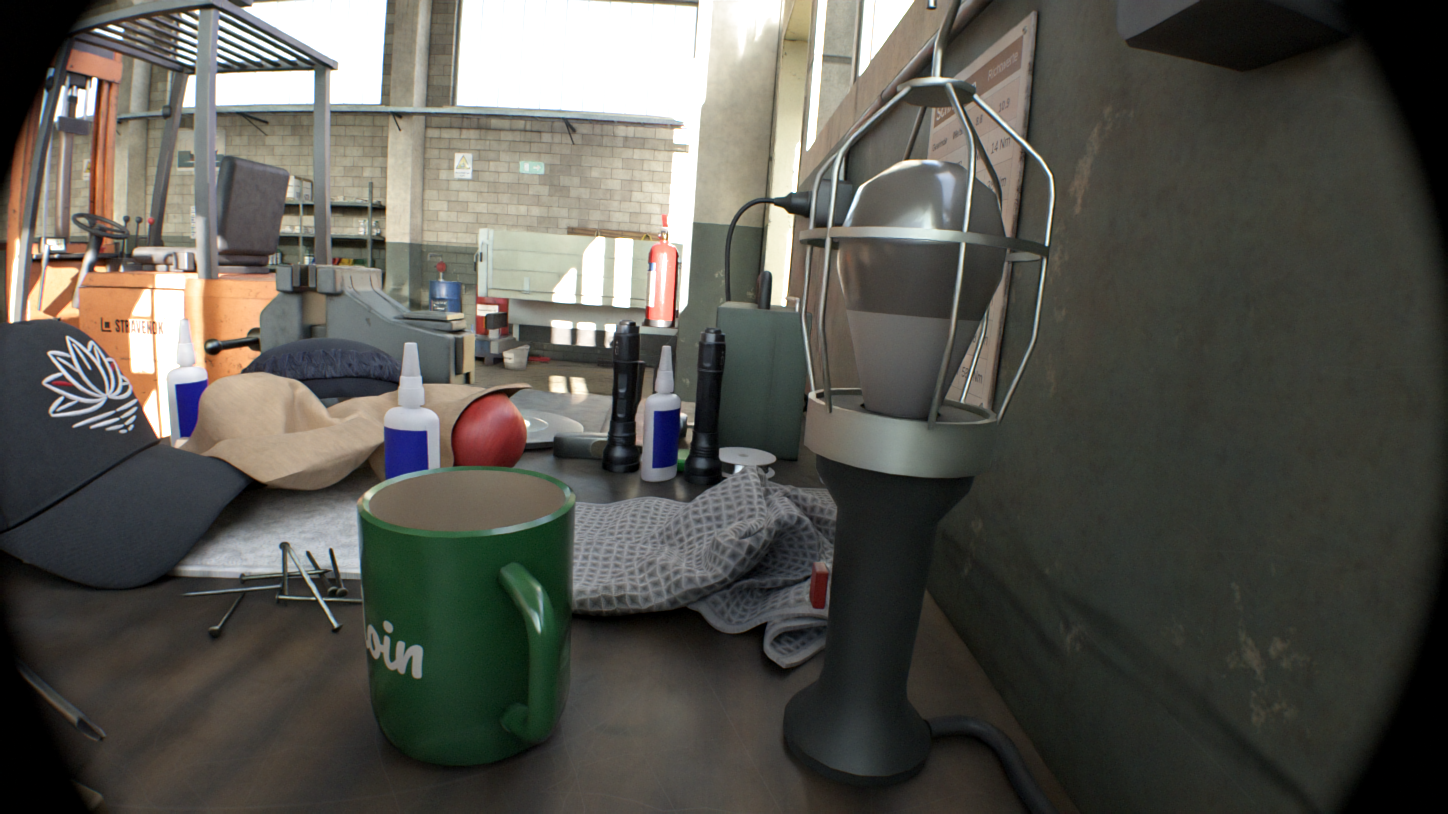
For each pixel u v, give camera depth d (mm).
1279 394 208
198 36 2279
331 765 219
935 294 206
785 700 287
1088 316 338
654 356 5252
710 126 2735
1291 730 185
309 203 7241
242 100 7575
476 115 7215
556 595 238
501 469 281
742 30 2663
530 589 204
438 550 207
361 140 7605
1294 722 184
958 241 187
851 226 218
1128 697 276
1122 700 280
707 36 2667
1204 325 249
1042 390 383
